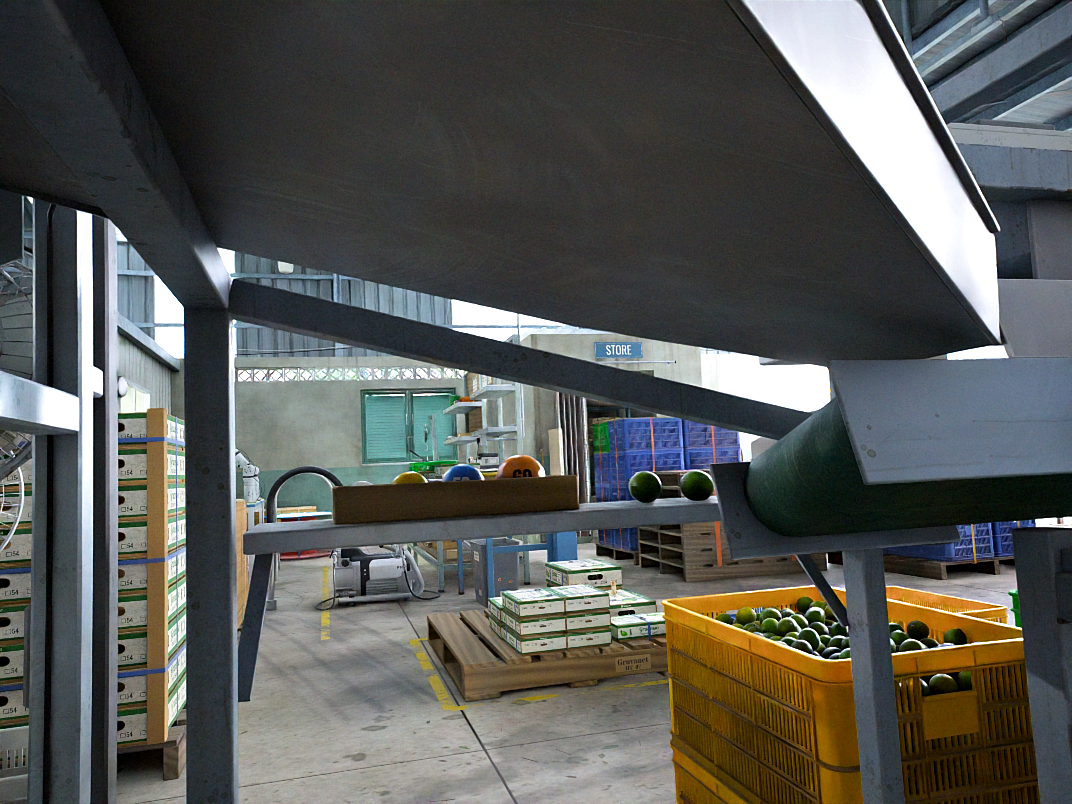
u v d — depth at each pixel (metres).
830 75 0.368
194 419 0.735
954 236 0.557
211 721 0.716
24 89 0.327
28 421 0.608
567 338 9.408
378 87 0.399
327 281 11.200
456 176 0.493
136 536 2.492
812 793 1.202
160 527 2.504
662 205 0.488
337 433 10.919
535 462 0.930
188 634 0.718
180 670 2.758
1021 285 0.694
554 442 4.943
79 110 0.346
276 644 4.396
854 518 0.732
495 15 0.326
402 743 2.680
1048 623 0.692
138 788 2.414
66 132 0.367
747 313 0.688
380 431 11.176
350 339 0.782
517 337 6.327
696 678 1.571
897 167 0.450
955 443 0.600
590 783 2.269
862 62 0.412
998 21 5.611
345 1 0.333
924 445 0.592
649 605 3.714
